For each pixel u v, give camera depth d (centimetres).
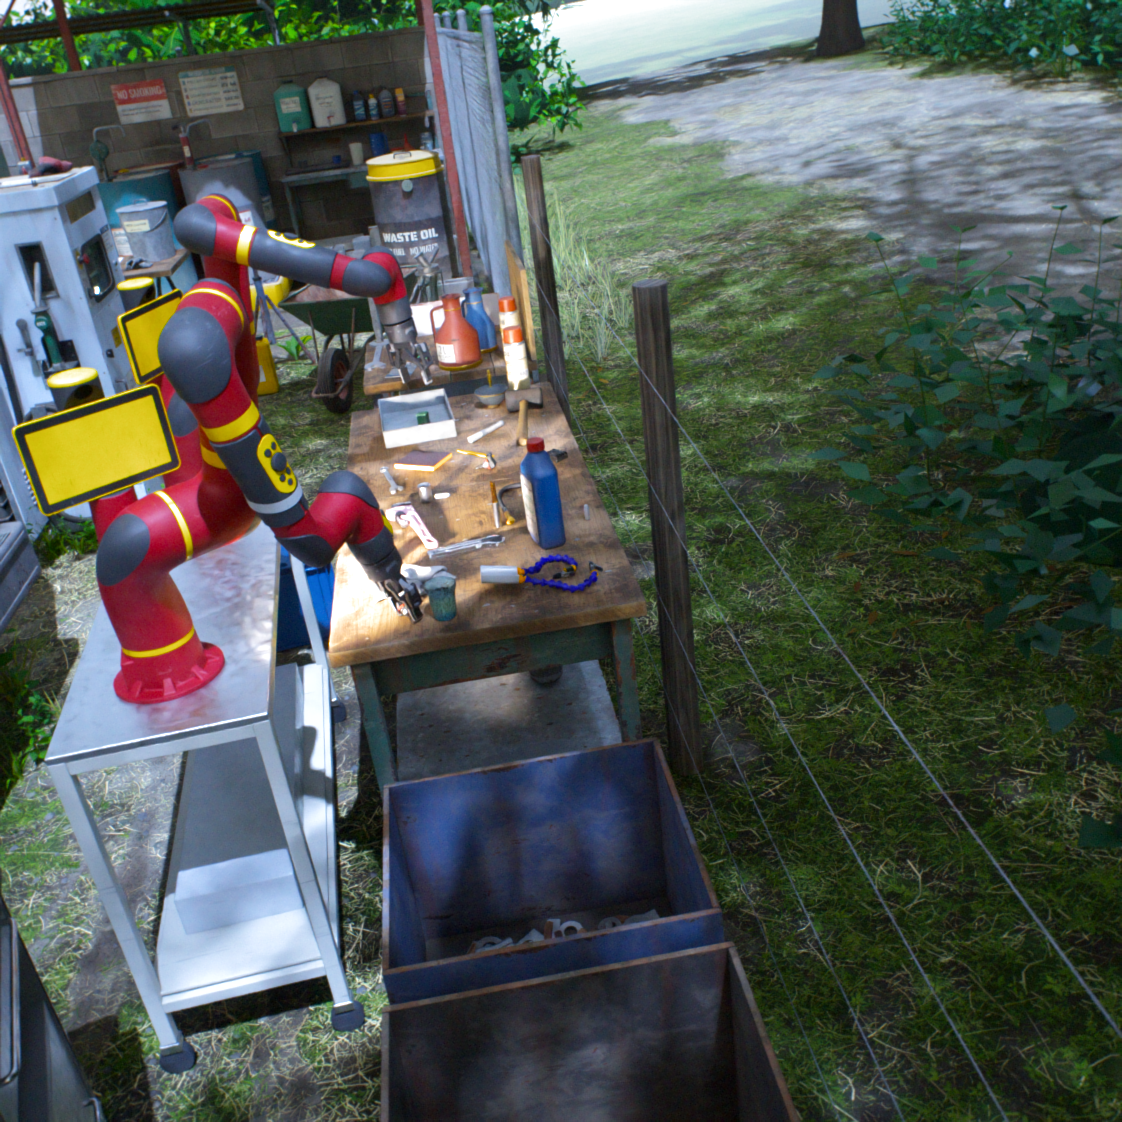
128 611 198.5
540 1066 173.4
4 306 445.7
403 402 333.0
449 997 164.9
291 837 210.4
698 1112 183.3
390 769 227.4
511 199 574.3
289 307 604.6
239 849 243.6
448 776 212.8
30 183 444.7
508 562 235.6
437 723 284.1
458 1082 172.6
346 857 285.0
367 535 201.0
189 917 234.0
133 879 287.1
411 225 805.5
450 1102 174.4
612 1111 180.4
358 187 897.4
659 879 231.4
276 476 177.4
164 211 649.5
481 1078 172.9
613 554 233.1
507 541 244.9
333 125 902.6
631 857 227.7
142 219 641.2
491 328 378.7
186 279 862.4
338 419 604.0
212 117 916.8
